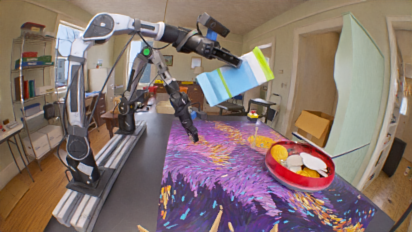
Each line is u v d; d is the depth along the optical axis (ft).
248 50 12.958
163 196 1.138
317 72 7.137
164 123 3.066
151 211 0.951
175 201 1.102
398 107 2.553
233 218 0.961
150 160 1.686
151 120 3.167
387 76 1.791
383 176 3.386
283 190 1.269
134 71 1.853
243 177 1.516
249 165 1.761
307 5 4.881
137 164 1.555
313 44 6.588
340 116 1.868
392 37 1.162
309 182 1.039
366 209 0.619
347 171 2.443
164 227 0.815
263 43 9.966
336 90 7.720
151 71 13.804
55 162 3.776
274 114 8.534
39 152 2.997
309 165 1.216
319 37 6.512
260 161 1.860
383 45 1.670
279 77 8.333
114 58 12.541
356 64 1.527
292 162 1.531
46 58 3.264
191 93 13.400
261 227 0.849
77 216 0.540
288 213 0.953
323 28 4.291
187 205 1.075
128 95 1.950
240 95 14.043
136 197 1.063
